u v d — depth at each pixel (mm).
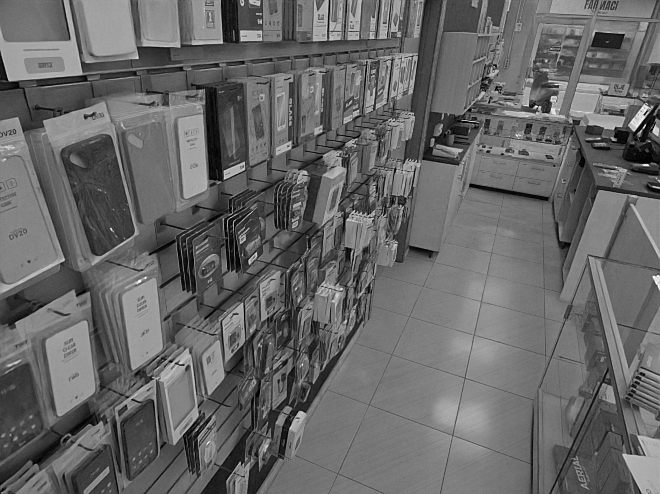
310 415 2268
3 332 610
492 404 2443
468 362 2742
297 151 1404
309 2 1058
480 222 4739
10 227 529
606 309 1612
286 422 1536
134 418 831
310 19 1082
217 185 1049
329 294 1483
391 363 2693
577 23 8058
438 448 2168
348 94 1438
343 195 1573
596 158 3651
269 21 944
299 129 1173
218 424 1336
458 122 4535
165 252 933
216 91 818
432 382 2568
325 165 1314
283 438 1548
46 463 718
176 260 973
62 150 566
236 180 1120
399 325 3038
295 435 1519
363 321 2923
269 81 1008
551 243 4362
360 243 1645
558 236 4523
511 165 5413
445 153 3585
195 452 1082
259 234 996
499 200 5386
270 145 1077
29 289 668
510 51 8633
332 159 1390
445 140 3959
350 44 1604
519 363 2757
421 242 3914
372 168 1694
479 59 3561
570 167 4564
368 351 2779
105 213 644
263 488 1864
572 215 4104
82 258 642
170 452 1128
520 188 5481
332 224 1580
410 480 2007
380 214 2215
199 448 1062
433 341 2903
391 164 2327
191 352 995
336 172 1309
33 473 683
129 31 623
